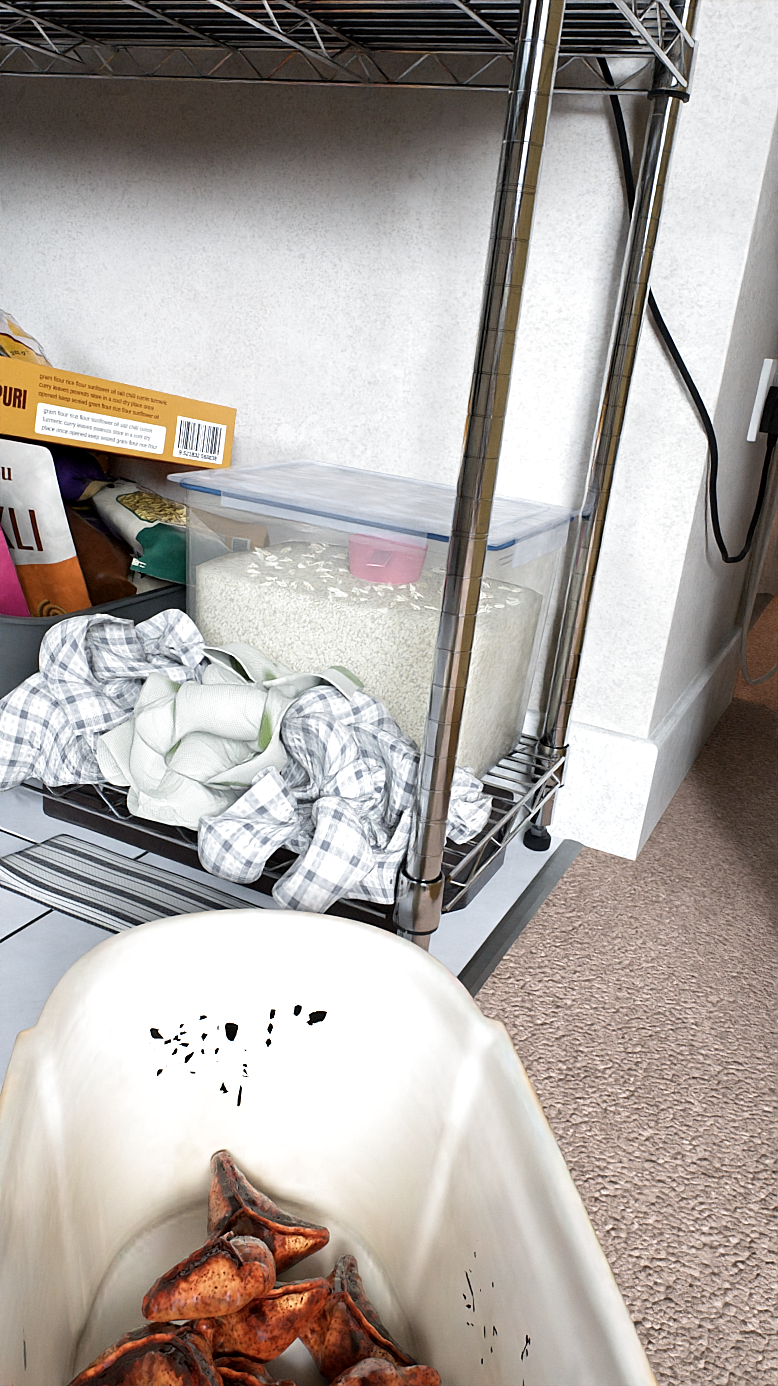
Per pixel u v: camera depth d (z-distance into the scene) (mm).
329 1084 583
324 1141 588
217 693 766
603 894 1007
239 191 1098
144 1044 550
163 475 1228
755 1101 750
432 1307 510
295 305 1103
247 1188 559
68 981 497
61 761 837
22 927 851
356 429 1109
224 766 815
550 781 1044
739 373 1028
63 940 838
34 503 889
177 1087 569
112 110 1138
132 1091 548
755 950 943
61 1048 478
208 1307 472
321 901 720
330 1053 581
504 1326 435
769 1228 642
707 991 873
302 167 1062
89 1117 514
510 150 607
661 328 941
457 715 721
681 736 1181
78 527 1012
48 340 1250
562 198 964
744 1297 592
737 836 1163
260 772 767
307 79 1002
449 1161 516
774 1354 560
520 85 596
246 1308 495
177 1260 552
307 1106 588
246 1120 588
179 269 1151
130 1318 518
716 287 928
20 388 878
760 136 884
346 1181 584
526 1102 458
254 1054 582
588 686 1071
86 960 514
